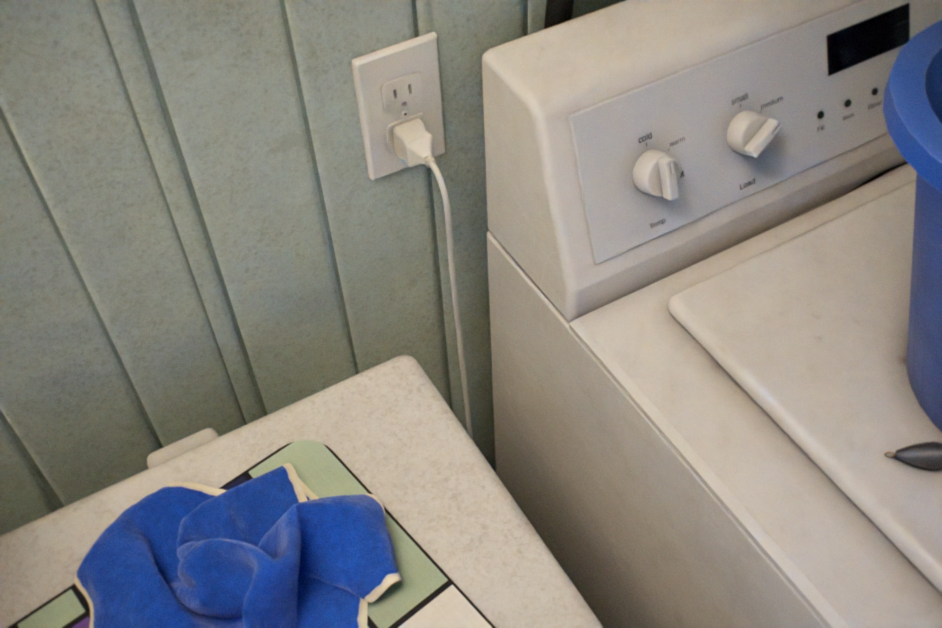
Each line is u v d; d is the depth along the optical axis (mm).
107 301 759
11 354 746
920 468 665
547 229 762
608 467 848
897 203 839
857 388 711
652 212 778
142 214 724
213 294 810
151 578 671
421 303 953
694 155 777
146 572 675
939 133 525
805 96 808
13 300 716
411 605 682
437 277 942
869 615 620
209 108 697
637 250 788
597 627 671
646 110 741
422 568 701
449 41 766
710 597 769
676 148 766
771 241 844
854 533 658
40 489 854
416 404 799
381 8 715
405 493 744
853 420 692
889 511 644
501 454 1119
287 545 662
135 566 679
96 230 713
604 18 763
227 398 899
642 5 774
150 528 718
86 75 634
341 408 798
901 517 641
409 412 794
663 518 788
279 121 734
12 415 785
